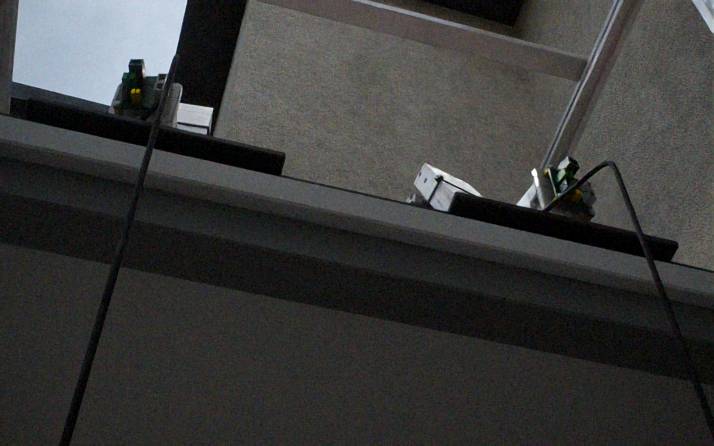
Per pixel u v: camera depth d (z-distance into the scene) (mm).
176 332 665
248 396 701
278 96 2089
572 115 1512
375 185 1938
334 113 2103
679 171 1651
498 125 2281
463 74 2431
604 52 1452
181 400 702
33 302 648
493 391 702
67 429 364
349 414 713
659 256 695
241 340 670
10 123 592
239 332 666
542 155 2233
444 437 729
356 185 1918
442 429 724
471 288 606
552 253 641
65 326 660
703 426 727
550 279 636
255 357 680
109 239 576
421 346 676
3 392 694
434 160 2077
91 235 574
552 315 615
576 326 621
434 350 679
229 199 604
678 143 1676
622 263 654
